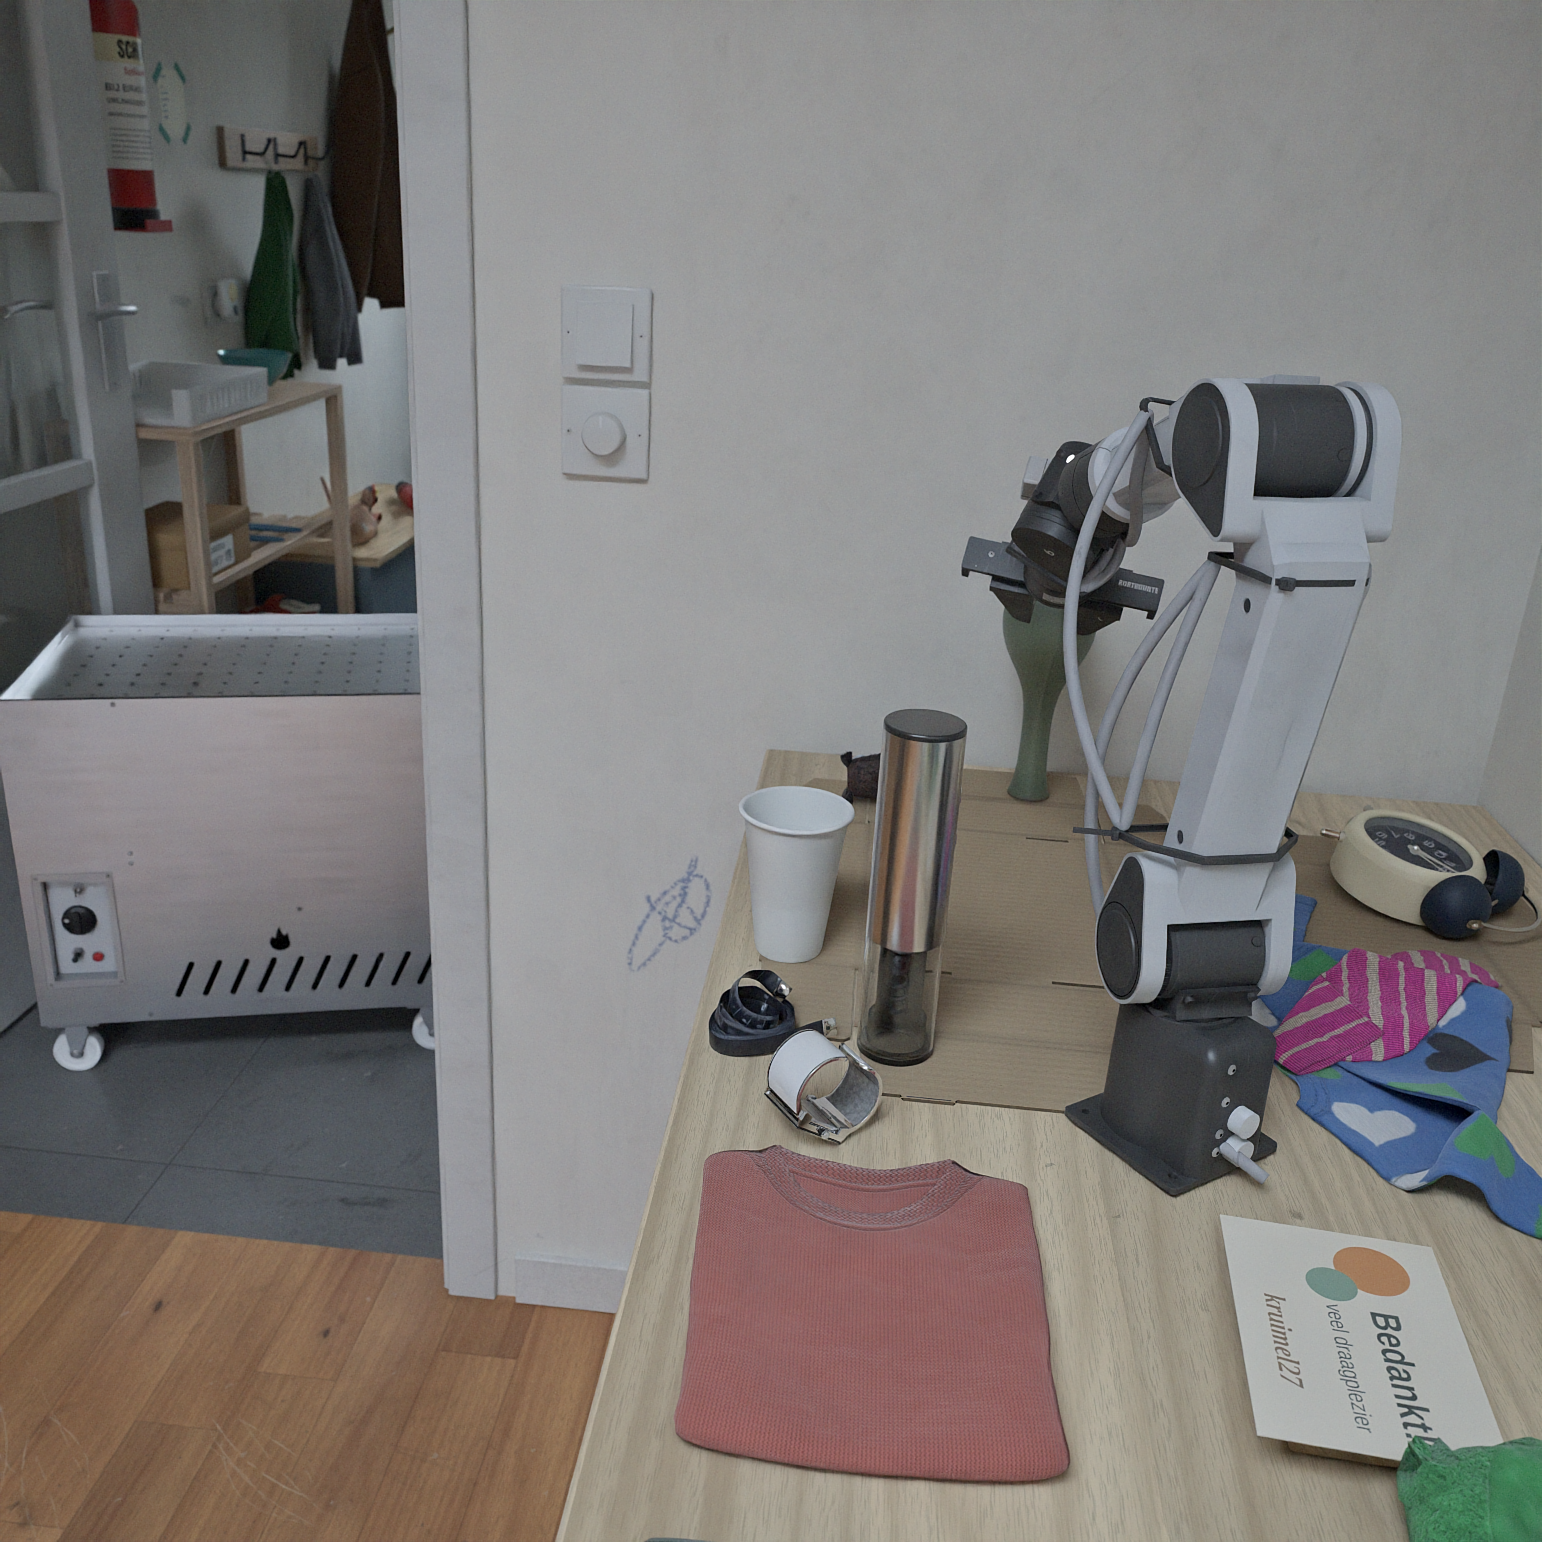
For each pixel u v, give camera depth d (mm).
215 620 2336
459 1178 1694
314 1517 1460
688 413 1356
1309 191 1235
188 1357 1649
